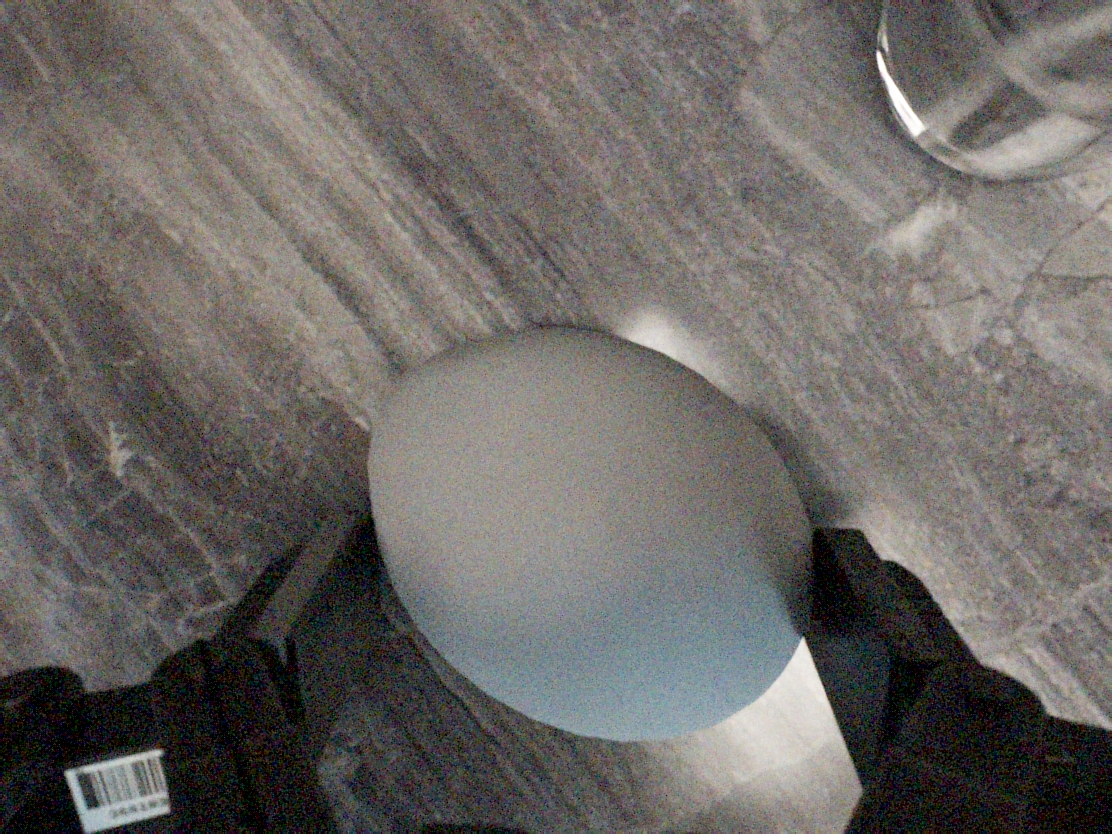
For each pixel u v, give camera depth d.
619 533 0.105
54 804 0.088
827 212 0.160
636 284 0.164
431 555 0.112
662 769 0.171
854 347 0.161
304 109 0.168
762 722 0.168
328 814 0.068
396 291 0.169
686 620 0.107
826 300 0.161
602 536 0.105
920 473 0.162
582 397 0.112
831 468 0.163
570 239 0.165
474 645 0.113
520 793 0.174
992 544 0.161
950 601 0.163
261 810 0.070
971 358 0.159
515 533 0.106
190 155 0.171
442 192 0.167
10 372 0.178
